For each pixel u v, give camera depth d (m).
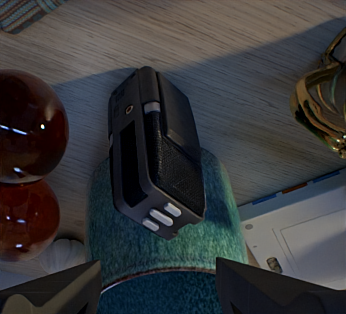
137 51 0.345
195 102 0.381
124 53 0.346
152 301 0.465
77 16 0.324
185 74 0.360
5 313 0.077
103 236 0.372
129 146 0.316
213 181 0.389
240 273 0.117
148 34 0.335
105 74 0.360
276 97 0.377
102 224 0.380
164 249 0.333
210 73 0.360
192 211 0.296
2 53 0.347
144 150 0.291
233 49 0.344
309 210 0.451
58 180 0.453
